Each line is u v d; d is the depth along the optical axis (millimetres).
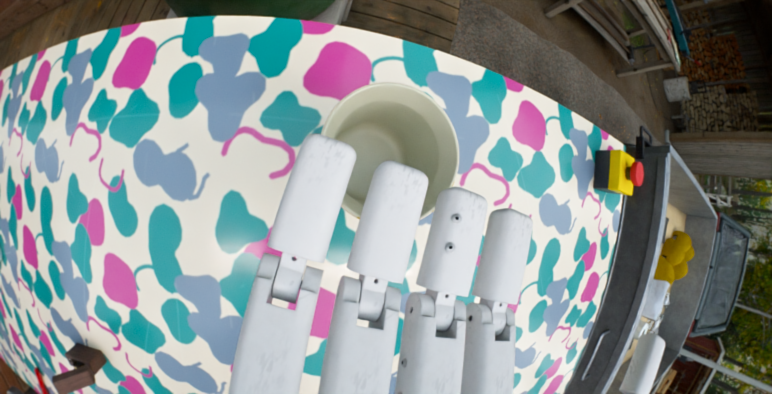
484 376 57
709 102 1959
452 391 52
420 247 271
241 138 203
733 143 1246
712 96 1873
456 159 162
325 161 56
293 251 51
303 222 53
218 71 186
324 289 243
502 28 1188
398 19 1010
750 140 951
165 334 186
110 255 157
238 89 196
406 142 224
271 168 216
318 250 54
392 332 54
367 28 973
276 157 216
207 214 199
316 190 55
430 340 56
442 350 56
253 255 218
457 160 162
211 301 206
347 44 223
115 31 122
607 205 389
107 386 140
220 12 355
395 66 241
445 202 68
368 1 954
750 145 1007
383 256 58
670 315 1304
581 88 1446
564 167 334
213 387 208
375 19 978
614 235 412
